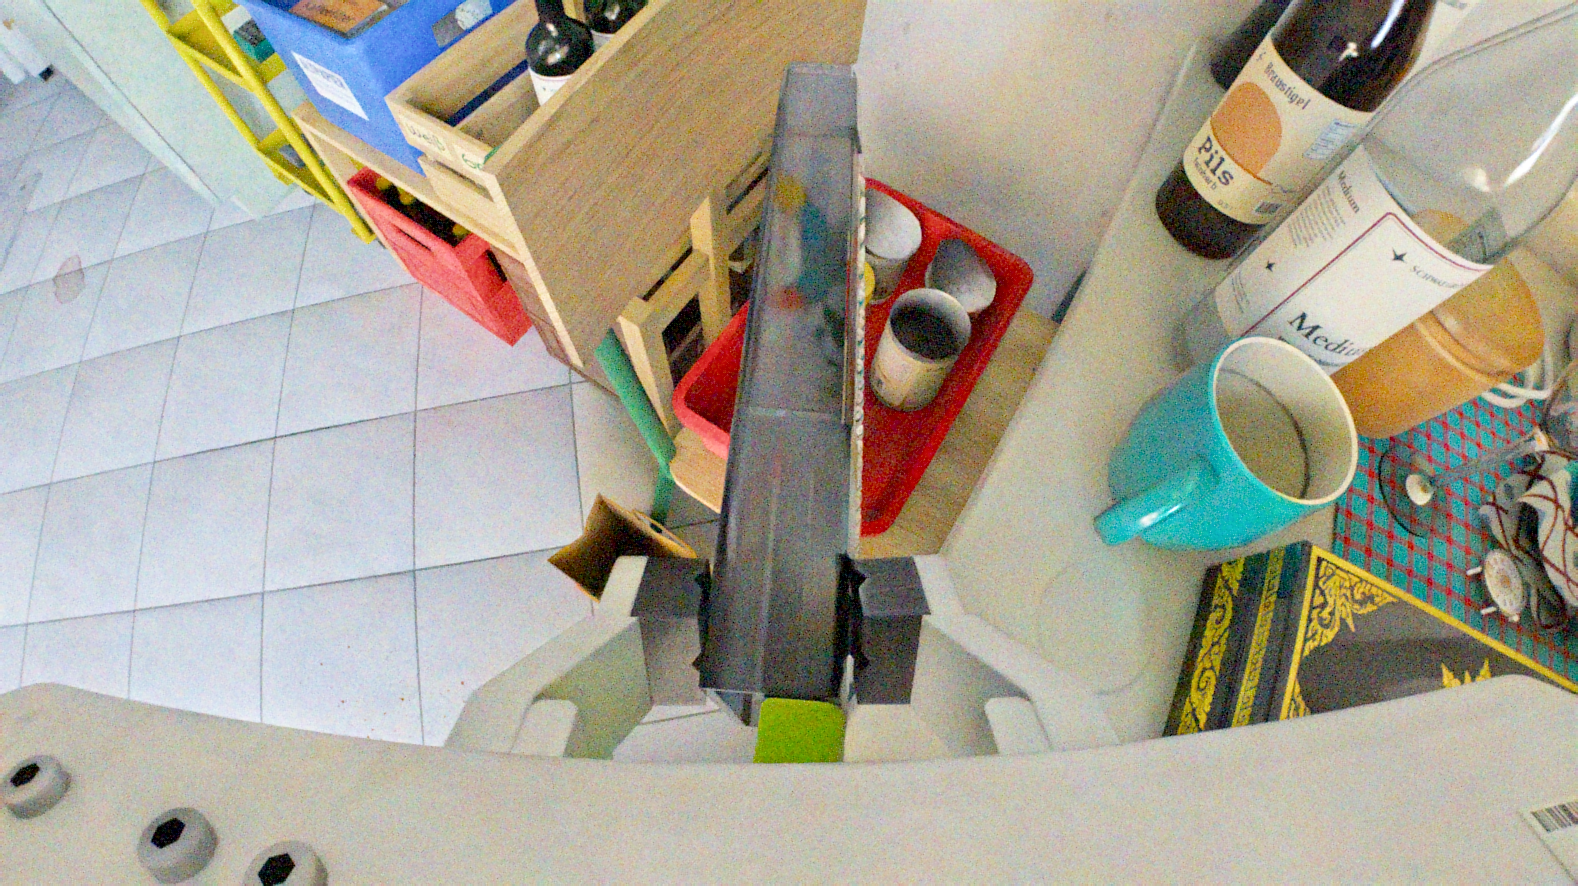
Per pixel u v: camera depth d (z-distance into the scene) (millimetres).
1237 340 234
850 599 104
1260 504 214
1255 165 297
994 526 292
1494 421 329
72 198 1303
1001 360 675
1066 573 284
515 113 668
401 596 975
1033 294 882
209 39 867
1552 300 386
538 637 965
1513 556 280
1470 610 277
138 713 52
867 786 51
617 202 370
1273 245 253
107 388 1091
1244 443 285
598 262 382
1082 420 316
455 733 63
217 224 1267
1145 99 567
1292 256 241
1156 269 359
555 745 63
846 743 253
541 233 313
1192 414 231
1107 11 521
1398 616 210
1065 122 643
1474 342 232
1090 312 343
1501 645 204
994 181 766
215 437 1063
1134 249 364
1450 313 236
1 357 1107
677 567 96
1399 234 192
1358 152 202
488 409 1113
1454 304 239
